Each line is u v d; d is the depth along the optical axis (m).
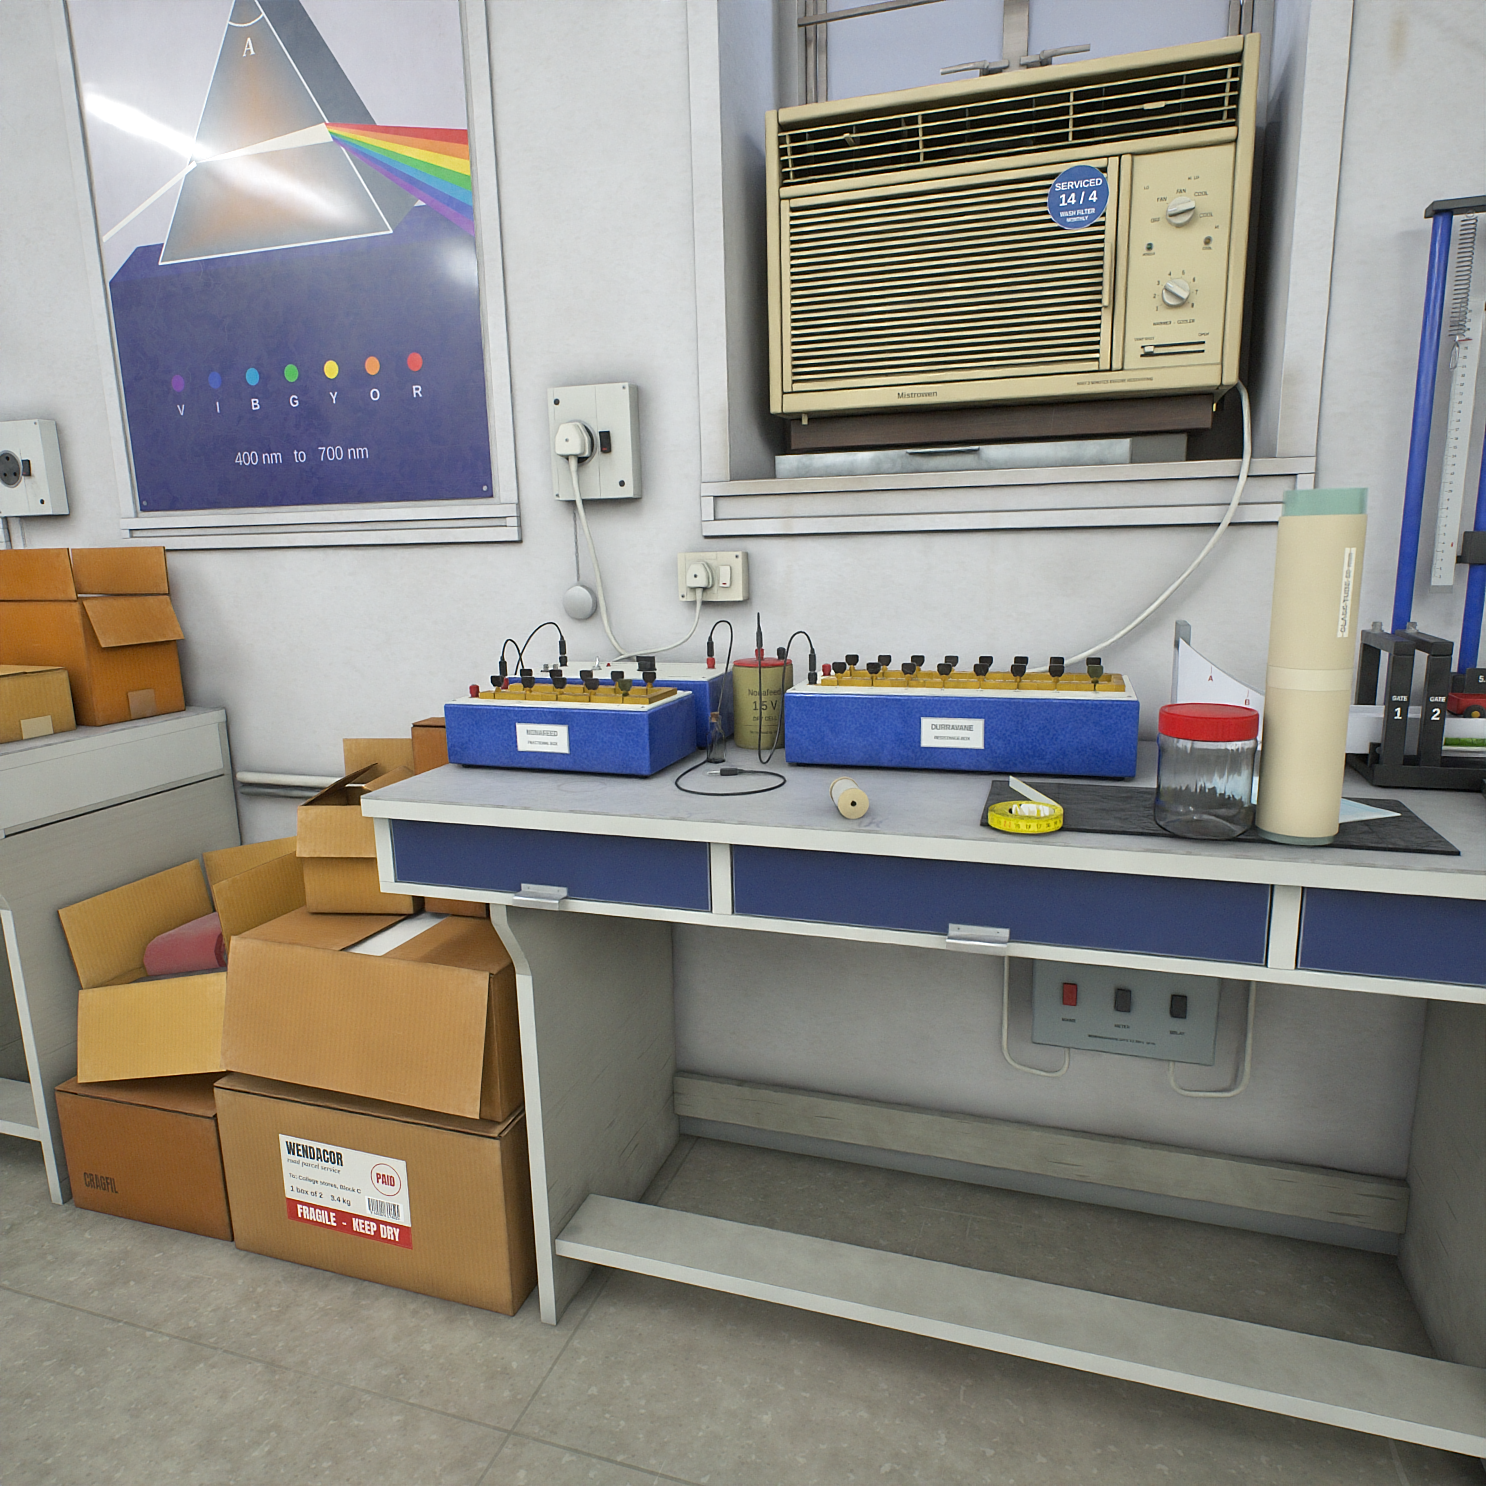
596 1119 1.434
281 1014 1.388
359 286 1.638
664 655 1.602
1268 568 1.314
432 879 1.202
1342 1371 1.092
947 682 1.243
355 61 1.564
